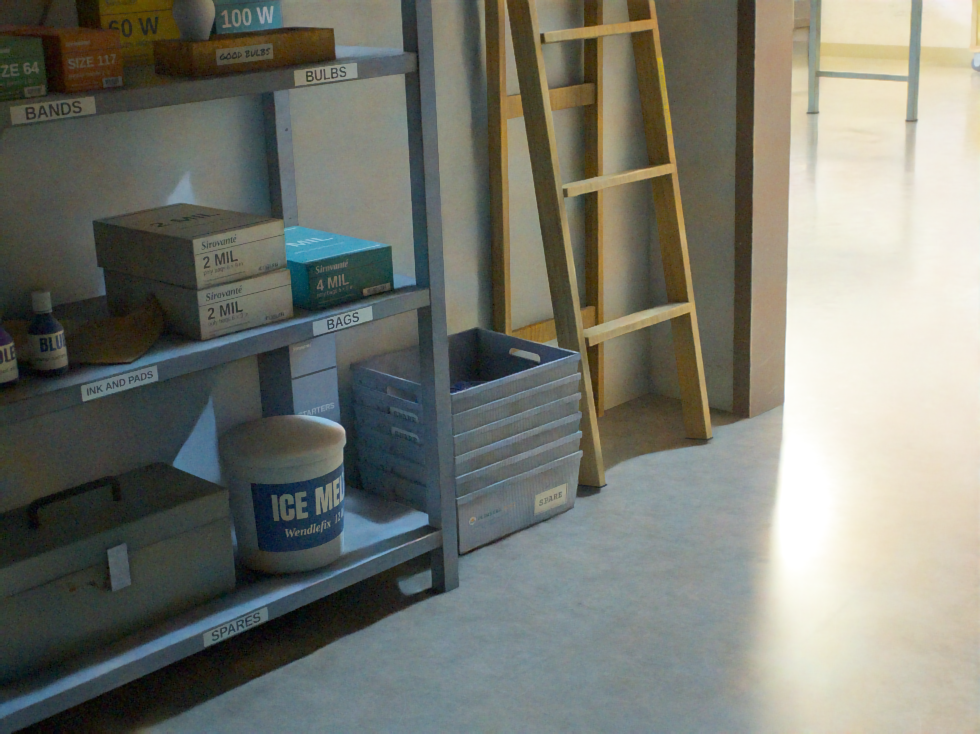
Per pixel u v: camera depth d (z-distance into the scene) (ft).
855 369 12.287
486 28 9.793
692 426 10.780
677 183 10.414
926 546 8.926
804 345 12.993
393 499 9.376
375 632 8.121
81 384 6.605
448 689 7.501
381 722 7.219
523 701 7.361
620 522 9.438
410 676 7.642
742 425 11.086
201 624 7.420
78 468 8.262
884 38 34.822
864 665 7.580
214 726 7.240
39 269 7.871
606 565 8.834
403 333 9.850
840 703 7.233
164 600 7.443
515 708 7.299
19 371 6.807
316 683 7.608
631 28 9.990
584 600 8.402
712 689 7.406
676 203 10.412
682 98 11.009
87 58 6.440
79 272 8.045
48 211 7.848
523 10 9.396
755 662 7.651
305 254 7.798
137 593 7.318
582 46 10.595
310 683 7.610
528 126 9.600
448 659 7.800
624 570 8.759
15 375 6.574
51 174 7.822
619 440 10.874
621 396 11.653
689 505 9.661
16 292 7.801
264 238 7.384
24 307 7.849
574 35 9.601
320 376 8.665
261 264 7.399
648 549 9.030
